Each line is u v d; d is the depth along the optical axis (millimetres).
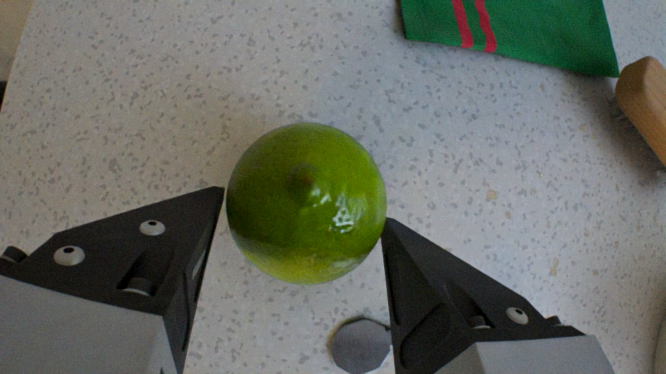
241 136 141
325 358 134
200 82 142
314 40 150
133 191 134
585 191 156
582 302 148
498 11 157
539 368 56
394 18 155
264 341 132
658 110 129
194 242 72
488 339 62
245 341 131
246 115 142
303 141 88
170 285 56
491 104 155
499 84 157
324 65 148
